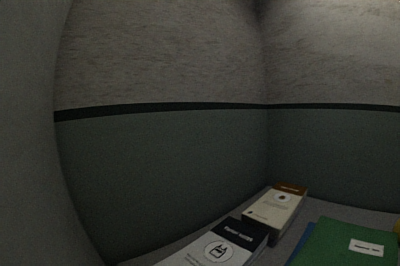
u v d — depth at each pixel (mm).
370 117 257
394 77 170
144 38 235
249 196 500
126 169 239
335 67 316
